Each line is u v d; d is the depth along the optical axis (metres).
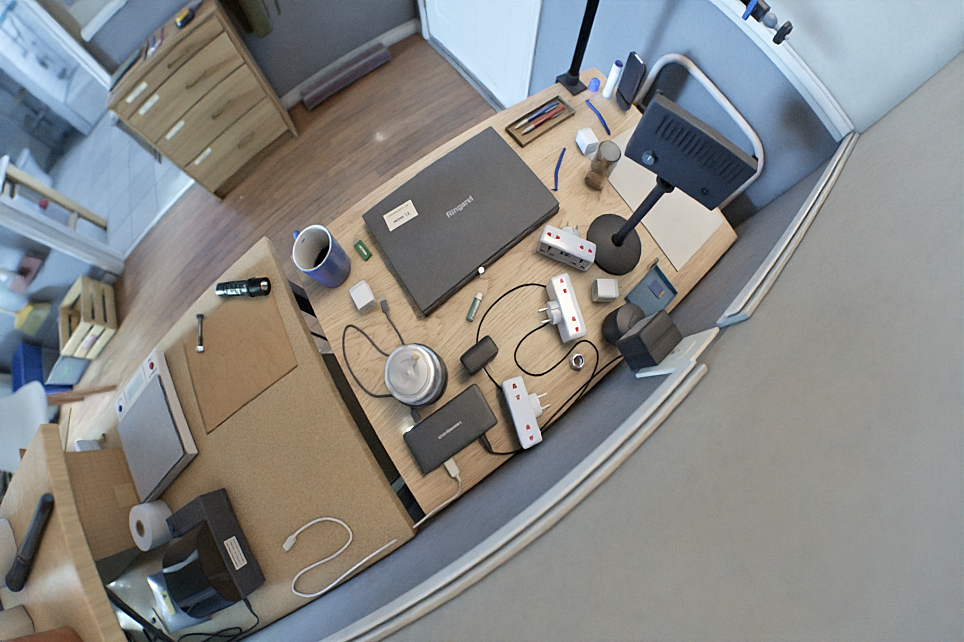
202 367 0.497
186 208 1.469
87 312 1.108
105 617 0.104
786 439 0.115
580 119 0.643
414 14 1.583
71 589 0.097
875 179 0.192
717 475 0.140
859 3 0.207
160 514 0.413
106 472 0.396
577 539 0.190
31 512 0.105
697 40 0.538
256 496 0.457
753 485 0.113
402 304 0.562
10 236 0.639
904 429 0.058
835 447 0.085
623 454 0.239
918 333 0.072
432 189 0.574
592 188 0.607
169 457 0.426
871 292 0.119
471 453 0.515
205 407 0.483
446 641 0.167
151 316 1.341
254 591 0.421
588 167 0.617
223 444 0.472
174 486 0.452
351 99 1.579
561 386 0.535
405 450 0.515
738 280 0.379
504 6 1.010
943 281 0.067
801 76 0.374
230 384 0.492
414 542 0.432
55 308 1.079
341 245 0.584
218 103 1.055
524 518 0.243
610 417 0.354
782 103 0.450
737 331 0.262
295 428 0.481
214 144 1.188
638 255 0.568
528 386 0.535
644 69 0.521
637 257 0.566
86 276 1.187
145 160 1.573
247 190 1.475
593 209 0.598
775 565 0.073
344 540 0.447
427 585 0.234
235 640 0.396
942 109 0.113
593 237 0.571
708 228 0.591
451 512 0.462
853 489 0.066
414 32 1.687
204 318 0.517
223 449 0.471
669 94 0.706
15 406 0.705
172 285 1.375
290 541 0.434
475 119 1.534
